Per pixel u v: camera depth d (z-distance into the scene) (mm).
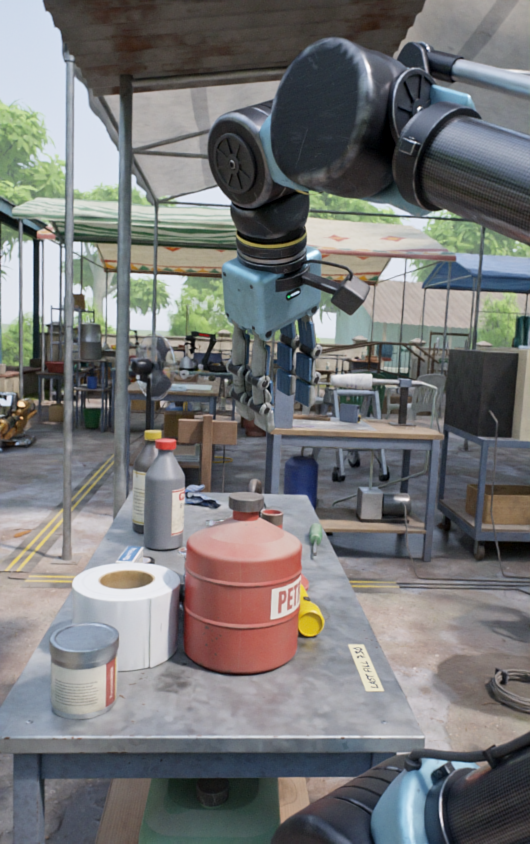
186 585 993
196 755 837
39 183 28193
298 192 591
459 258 14590
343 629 1123
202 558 950
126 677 938
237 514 993
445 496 5443
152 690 907
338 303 600
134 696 891
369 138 440
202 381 5784
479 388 3812
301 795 1580
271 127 493
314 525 1628
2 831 1642
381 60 446
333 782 1881
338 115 445
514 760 409
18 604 2985
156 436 1589
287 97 479
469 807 421
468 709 2286
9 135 26260
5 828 1659
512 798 396
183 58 1779
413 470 6481
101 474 5659
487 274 13361
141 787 1584
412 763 468
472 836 414
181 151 5612
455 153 404
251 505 982
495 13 3669
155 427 8581
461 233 29128
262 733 820
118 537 1564
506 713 2272
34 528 4105
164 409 8299
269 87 4461
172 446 1476
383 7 1614
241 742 813
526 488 4185
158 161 5758
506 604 3229
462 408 4070
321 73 454
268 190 538
